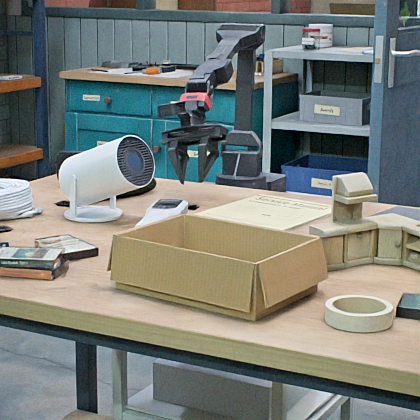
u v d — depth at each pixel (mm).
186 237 1736
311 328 1437
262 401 2471
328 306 1456
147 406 2587
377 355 1338
